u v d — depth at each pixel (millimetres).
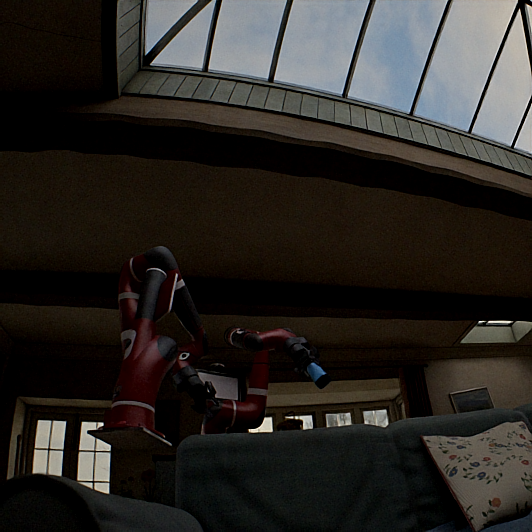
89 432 675
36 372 2378
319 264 3068
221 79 1740
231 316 3277
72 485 231
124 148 1399
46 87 1007
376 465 1019
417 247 3264
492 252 3642
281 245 2734
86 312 2455
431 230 3123
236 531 730
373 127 2176
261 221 2464
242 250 2632
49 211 1572
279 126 1780
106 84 1210
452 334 4997
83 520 218
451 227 3161
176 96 1491
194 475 771
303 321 3733
